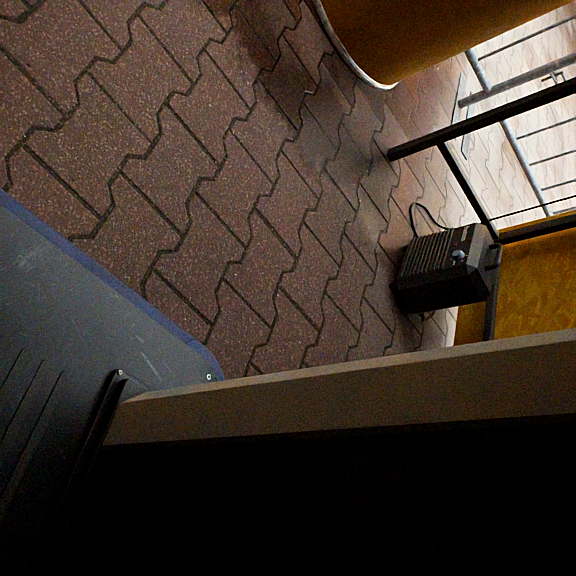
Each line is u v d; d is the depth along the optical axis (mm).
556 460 304
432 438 355
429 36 1643
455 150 2323
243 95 1330
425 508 332
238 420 470
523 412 330
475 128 1679
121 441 552
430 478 341
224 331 1132
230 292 1167
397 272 1732
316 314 1376
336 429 402
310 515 377
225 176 1226
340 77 1705
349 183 1620
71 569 489
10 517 509
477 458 331
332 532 360
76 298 601
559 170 3683
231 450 455
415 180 1965
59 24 981
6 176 855
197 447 481
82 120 977
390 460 364
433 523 325
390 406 388
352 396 412
